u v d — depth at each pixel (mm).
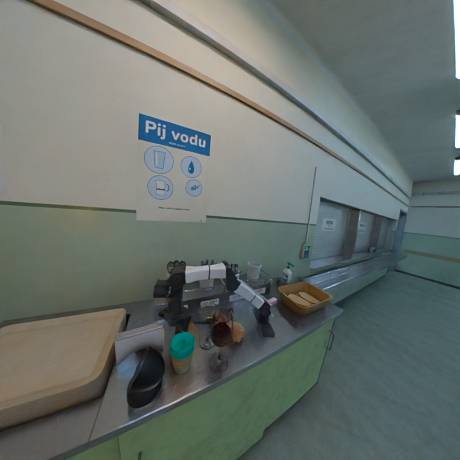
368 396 953
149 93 659
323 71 1232
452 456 641
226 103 850
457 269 3041
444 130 1702
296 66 1070
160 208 767
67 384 342
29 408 289
